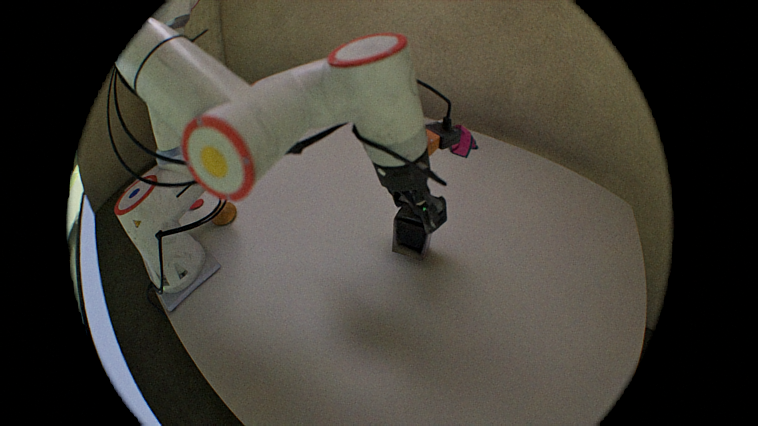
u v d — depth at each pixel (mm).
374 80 206
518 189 676
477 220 585
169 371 966
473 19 774
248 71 1653
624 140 651
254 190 699
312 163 790
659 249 669
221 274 484
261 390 320
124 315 1161
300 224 590
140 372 888
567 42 588
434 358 362
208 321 402
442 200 344
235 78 177
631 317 328
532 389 296
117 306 1199
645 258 787
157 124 333
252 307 431
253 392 316
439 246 531
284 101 204
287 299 446
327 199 654
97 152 1872
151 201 337
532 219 583
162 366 976
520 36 712
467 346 371
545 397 278
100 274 1389
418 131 273
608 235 525
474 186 685
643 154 588
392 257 514
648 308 829
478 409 291
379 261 508
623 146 670
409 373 347
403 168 309
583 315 374
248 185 184
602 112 671
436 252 519
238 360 354
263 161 185
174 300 413
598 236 526
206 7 1191
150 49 122
